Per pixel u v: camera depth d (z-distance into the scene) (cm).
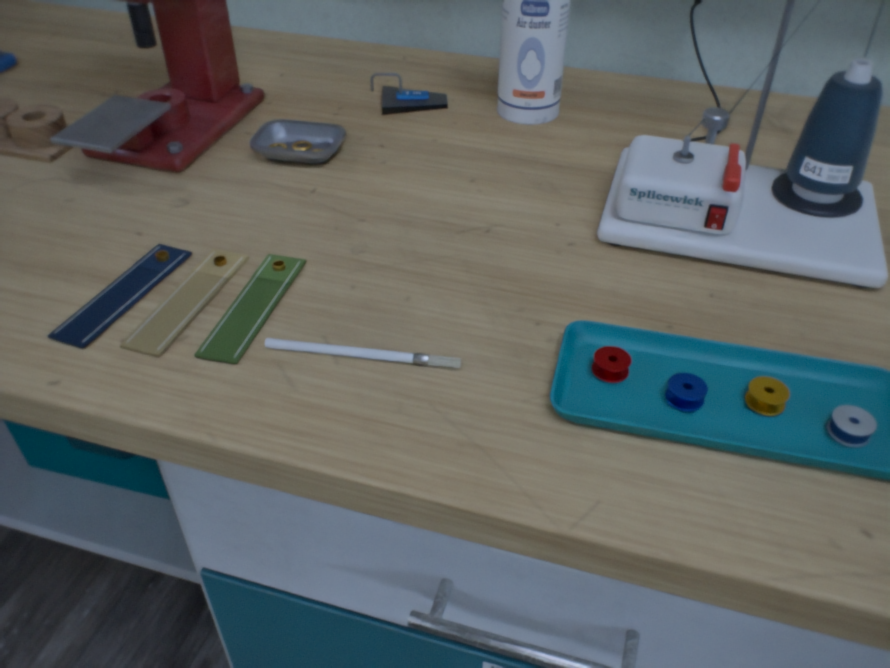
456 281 62.0
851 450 48.8
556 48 78.0
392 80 90.8
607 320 58.5
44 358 55.1
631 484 47.0
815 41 85.2
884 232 67.5
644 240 63.9
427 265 63.6
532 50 77.5
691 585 44.1
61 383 53.2
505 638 51.7
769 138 80.5
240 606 67.6
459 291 61.1
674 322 58.4
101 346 56.1
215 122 79.0
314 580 61.0
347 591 60.5
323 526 55.7
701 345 54.9
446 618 58.7
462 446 49.2
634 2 88.2
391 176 74.3
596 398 52.1
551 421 50.8
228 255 63.9
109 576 140.4
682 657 52.7
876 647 42.8
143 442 51.7
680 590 44.7
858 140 62.0
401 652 64.2
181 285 60.8
